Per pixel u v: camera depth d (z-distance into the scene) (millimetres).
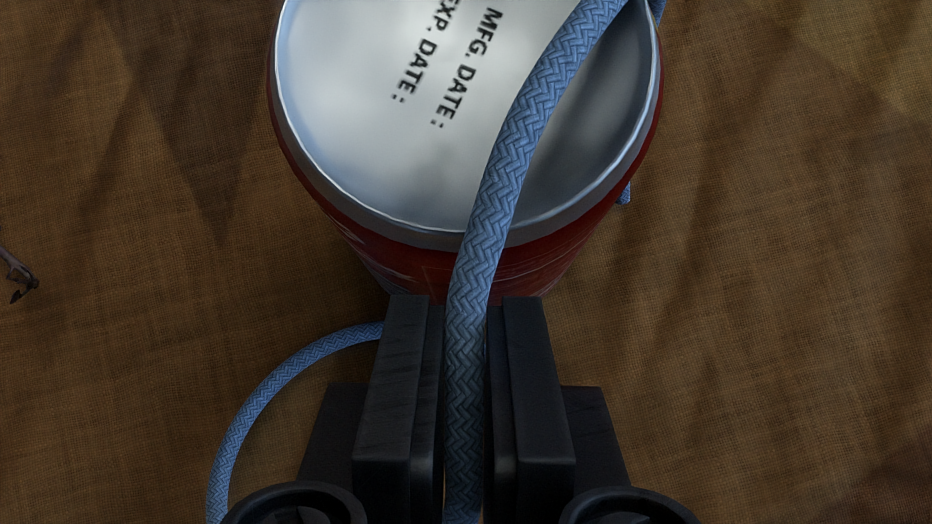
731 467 225
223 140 245
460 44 130
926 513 222
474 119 127
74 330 236
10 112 248
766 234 237
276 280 237
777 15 250
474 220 99
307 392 231
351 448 83
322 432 86
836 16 249
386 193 122
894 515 222
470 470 103
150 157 245
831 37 248
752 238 237
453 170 124
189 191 243
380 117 126
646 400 229
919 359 230
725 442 226
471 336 98
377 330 229
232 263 238
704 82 246
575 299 235
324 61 127
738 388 229
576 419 89
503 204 98
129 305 237
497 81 128
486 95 128
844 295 233
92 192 243
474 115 127
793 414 227
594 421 89
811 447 226
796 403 228
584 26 105
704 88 246
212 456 228
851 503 223
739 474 225
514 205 100
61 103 249
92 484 228
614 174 122
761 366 230
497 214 98
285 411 230
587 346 232
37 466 229
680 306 234
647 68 123
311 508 66
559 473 68
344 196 120
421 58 129
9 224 242
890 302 233
